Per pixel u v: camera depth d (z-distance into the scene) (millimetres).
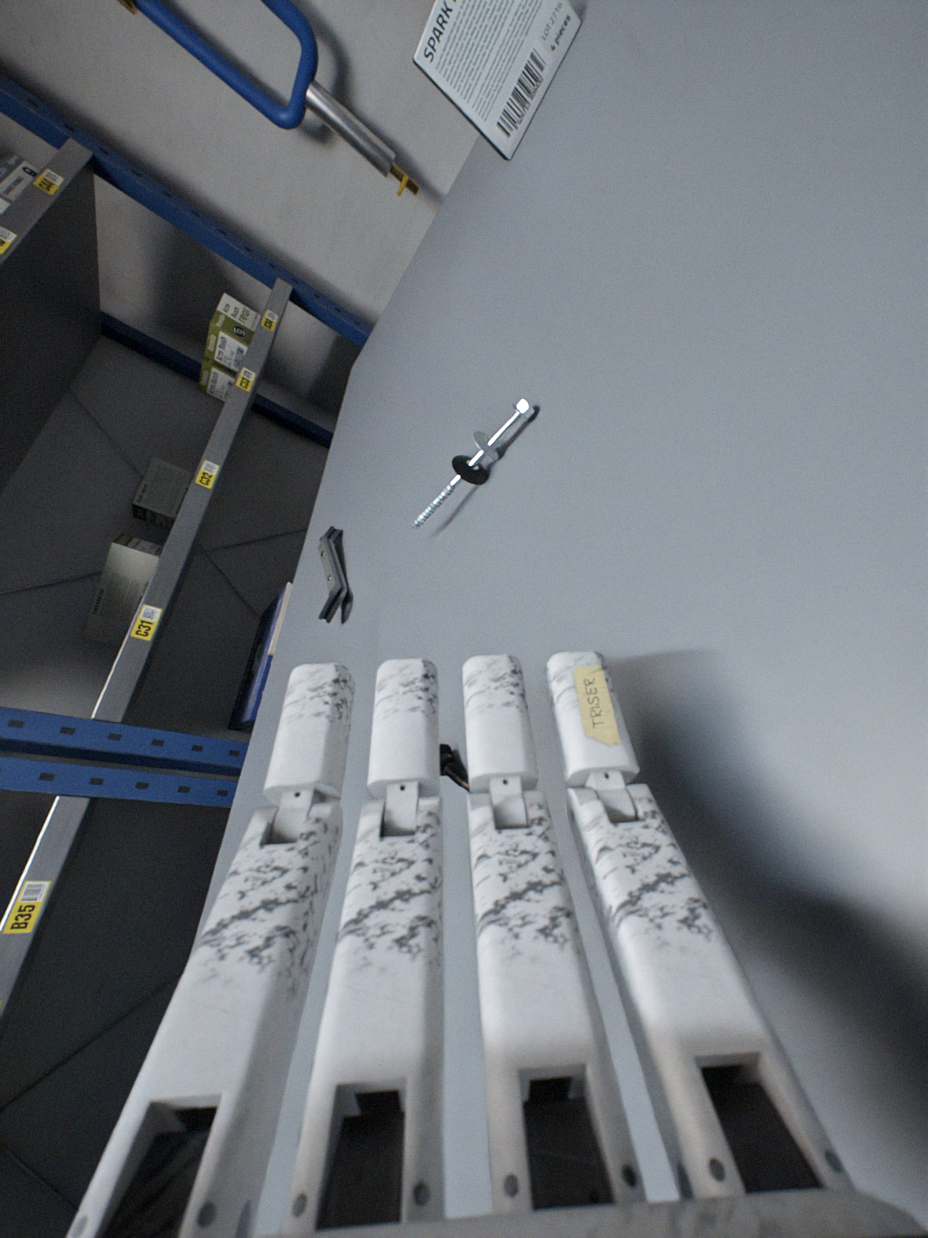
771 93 169
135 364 1205
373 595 361
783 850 96
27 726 570
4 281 724
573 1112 50
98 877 886
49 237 799
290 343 1307
